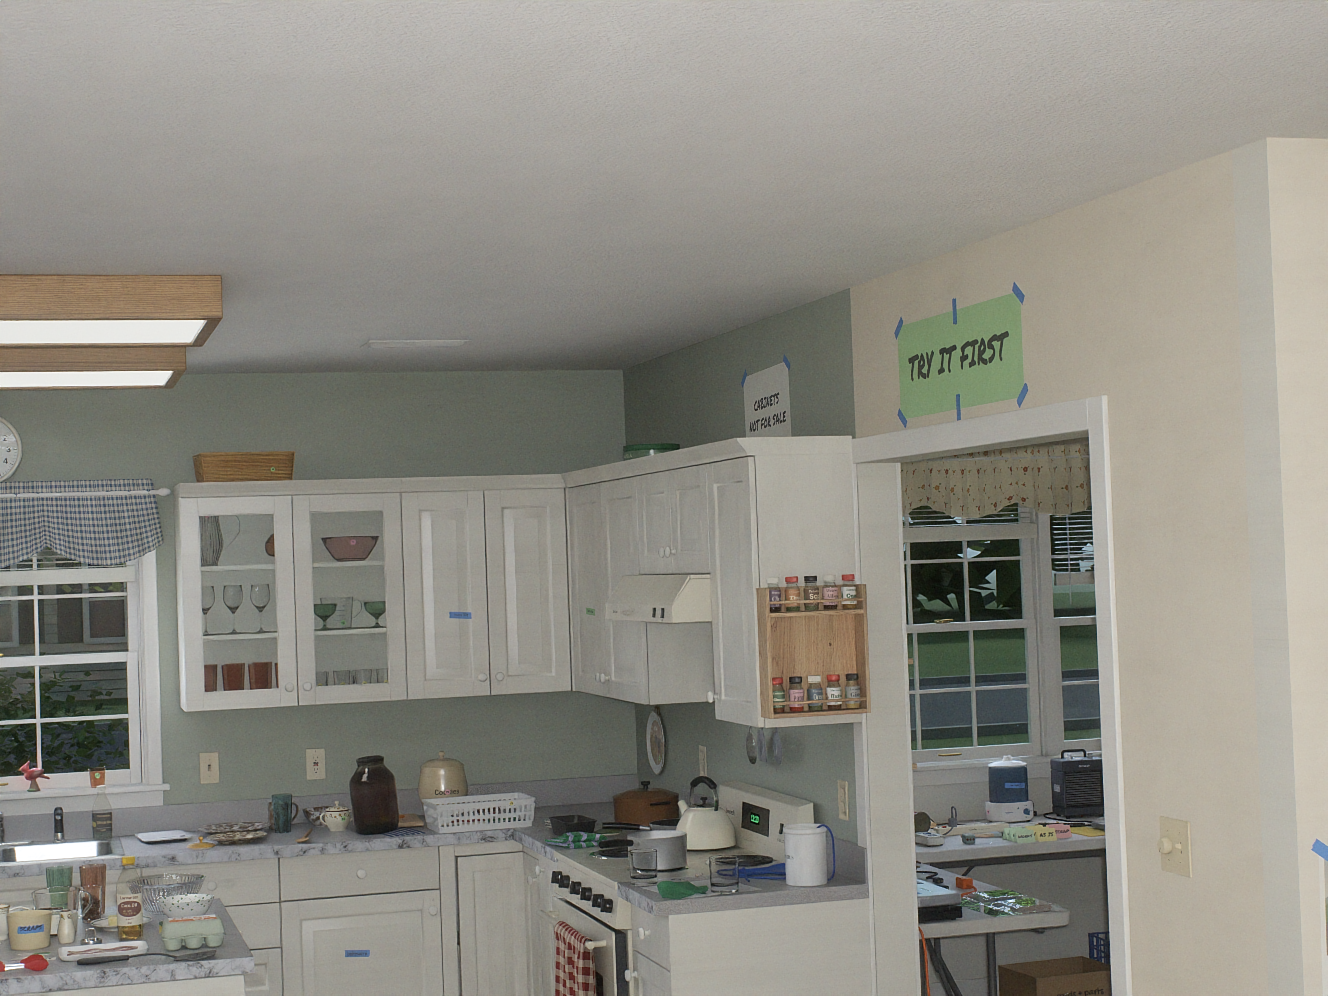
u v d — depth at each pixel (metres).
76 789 7.646
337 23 2.903
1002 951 8.693
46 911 5.465
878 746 5.977
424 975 7.409
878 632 5.989
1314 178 3.999
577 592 7.822
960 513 8.539
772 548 5.910
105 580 7.721
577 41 3.051
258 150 3.754
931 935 6.273
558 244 4.989
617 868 6.428
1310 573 3.965
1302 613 3.957
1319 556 3.972
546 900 7.189
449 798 7.654
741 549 5.990
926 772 8.612
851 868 6.055
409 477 8.063
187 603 7.495
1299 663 3.952
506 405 8.181
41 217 4.363
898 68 3.296
